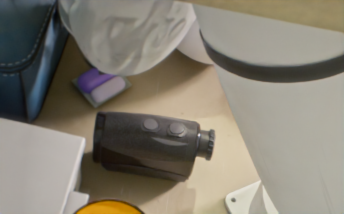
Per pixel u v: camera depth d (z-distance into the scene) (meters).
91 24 0.466
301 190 0.386
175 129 0.638
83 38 0.488
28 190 0.585
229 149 0.731
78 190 0.669
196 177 0.710
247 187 0.711
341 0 0.188
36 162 0.596
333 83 0.321
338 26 0.197
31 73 0.624
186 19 0.473
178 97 0.744
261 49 0.311
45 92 0.699
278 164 0.376
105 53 0.491
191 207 0.696
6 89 0.625
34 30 0.606
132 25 0.459
